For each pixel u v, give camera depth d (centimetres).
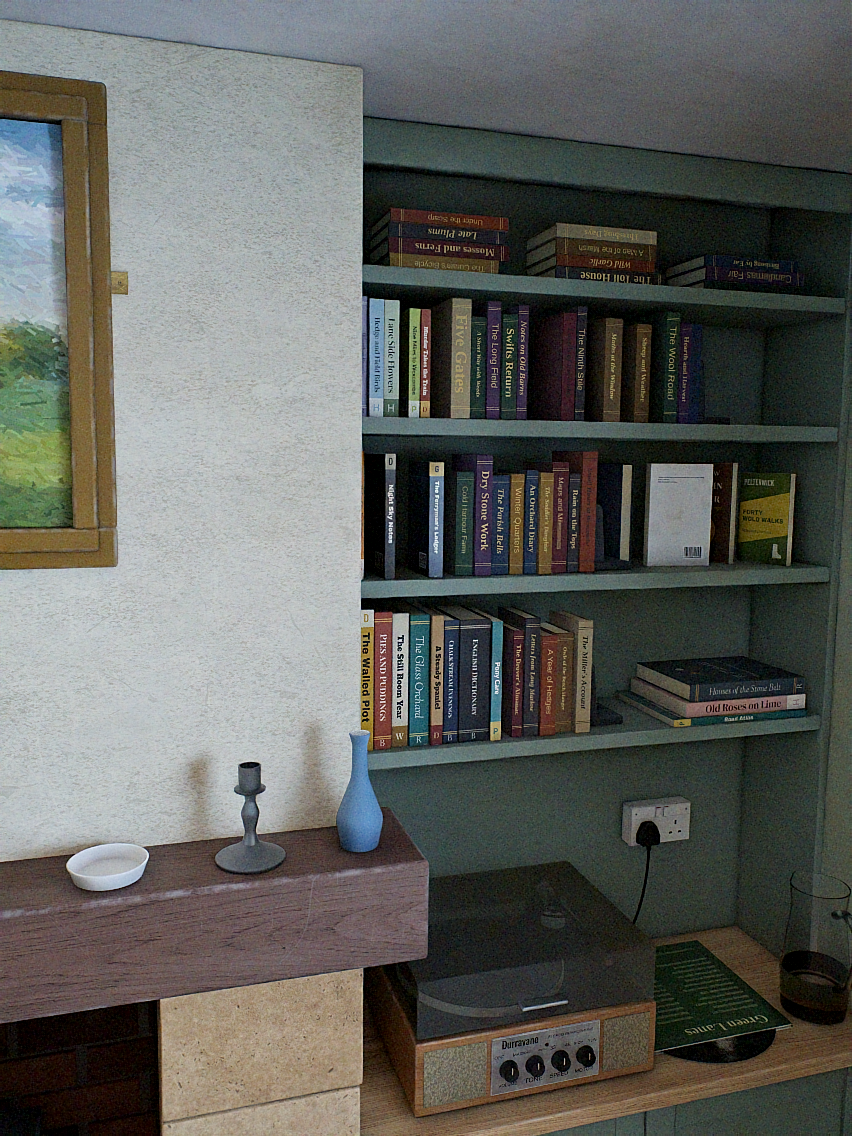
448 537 164.7
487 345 158.8
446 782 188.1
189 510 125.2
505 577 161.5
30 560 117.6
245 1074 135.8
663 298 164.4
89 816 125.8
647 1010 158.8
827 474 181.2
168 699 127.1
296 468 128.8
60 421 118.1
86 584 122.4
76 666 123.2
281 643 130.9
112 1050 172.0
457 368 156.9
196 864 122.9
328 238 126.7
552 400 166.9
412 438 178.2
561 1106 153.0
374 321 151.4
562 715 171.1
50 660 122.1
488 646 164.1
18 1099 168.8
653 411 172.5
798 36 115.5
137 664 125.4
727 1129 165.1
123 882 115.8
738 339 196.6
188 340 122.8
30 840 123.9
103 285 116.5
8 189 113.5
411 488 168.3
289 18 112.3
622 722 177.1
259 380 126.0
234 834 131.9
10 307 115.0
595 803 198.7
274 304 125.5
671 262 190.1
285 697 131.9
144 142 118.6
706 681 179.7
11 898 113.1
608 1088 157.4
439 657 161.2
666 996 183.1
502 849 193.5
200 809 130.1
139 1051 173.5
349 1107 141.2
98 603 123.1
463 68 126.3
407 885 124.2
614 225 185.6
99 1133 173.0
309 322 127.1
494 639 163.9
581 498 167.3
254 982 119.5
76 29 115.1
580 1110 152.3
